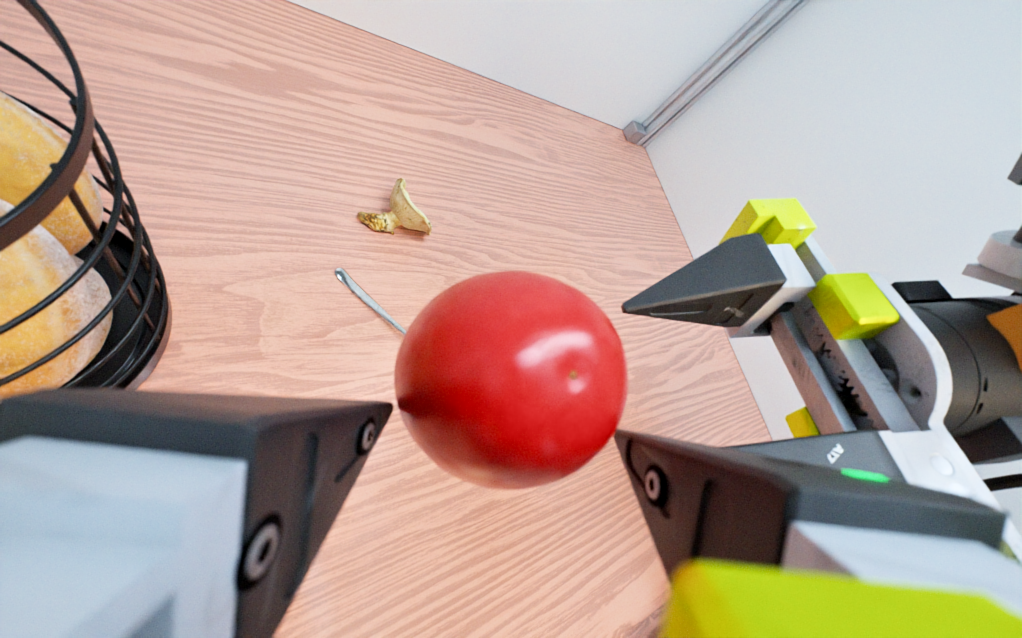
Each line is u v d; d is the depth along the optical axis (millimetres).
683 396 527
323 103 376
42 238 145
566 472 77
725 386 598
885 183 491
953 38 437
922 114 461
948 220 450
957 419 128
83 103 115
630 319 525
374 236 353
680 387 531
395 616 255
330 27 418
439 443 78
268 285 287
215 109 315
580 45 540
